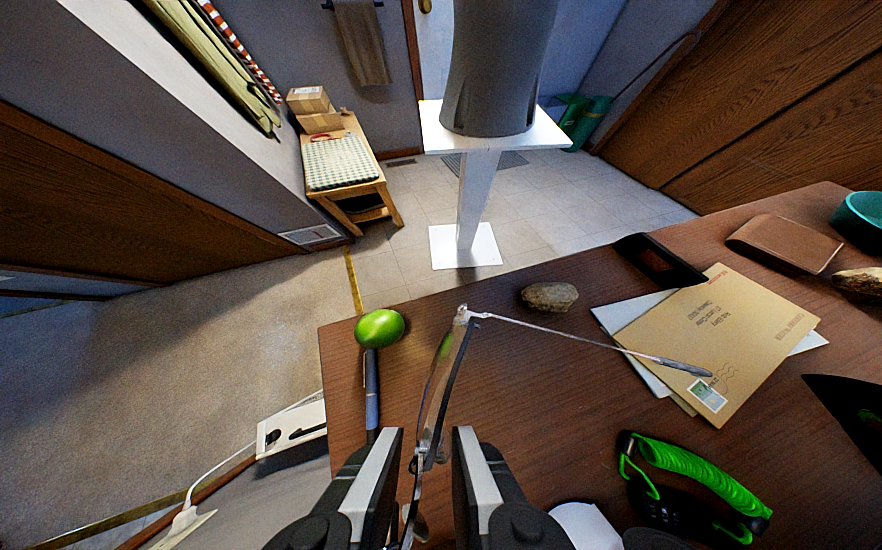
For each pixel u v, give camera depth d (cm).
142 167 53.0
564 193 147.7
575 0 112.0
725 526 13.0
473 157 51.8
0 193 49.3
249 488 47.1
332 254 117.5
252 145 62.9
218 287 105.8
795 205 30.7
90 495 64.7
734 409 16.2
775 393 17.4
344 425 16.3
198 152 53.5
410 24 101.1
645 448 15.3
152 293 103.9
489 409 16.9
